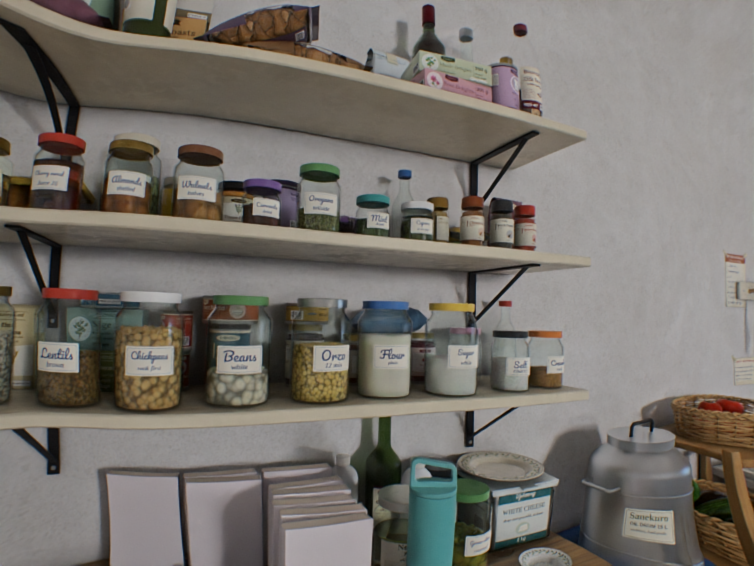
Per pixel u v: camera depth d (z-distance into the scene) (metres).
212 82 0.709
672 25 1.455
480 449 1.063
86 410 0.563
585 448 1.196
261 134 0.893
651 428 1.029
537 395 0.817
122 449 0.775
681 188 1.427
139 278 0.801
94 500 0.748
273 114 0.837
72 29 0.546
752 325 1.589
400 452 0.984
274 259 0.894
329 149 0.946
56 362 0.552
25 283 0.721
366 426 0.956
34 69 0.638
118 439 0.773
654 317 1.328
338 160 0.953
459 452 1.041
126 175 0.602
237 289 0.866
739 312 1.559
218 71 0.674
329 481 0.764
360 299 0.961
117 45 0.572
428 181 1.035
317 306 0.696
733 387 1.526
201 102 0.784
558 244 1.178
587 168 1.233
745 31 1.584
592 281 1.222
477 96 0.809
